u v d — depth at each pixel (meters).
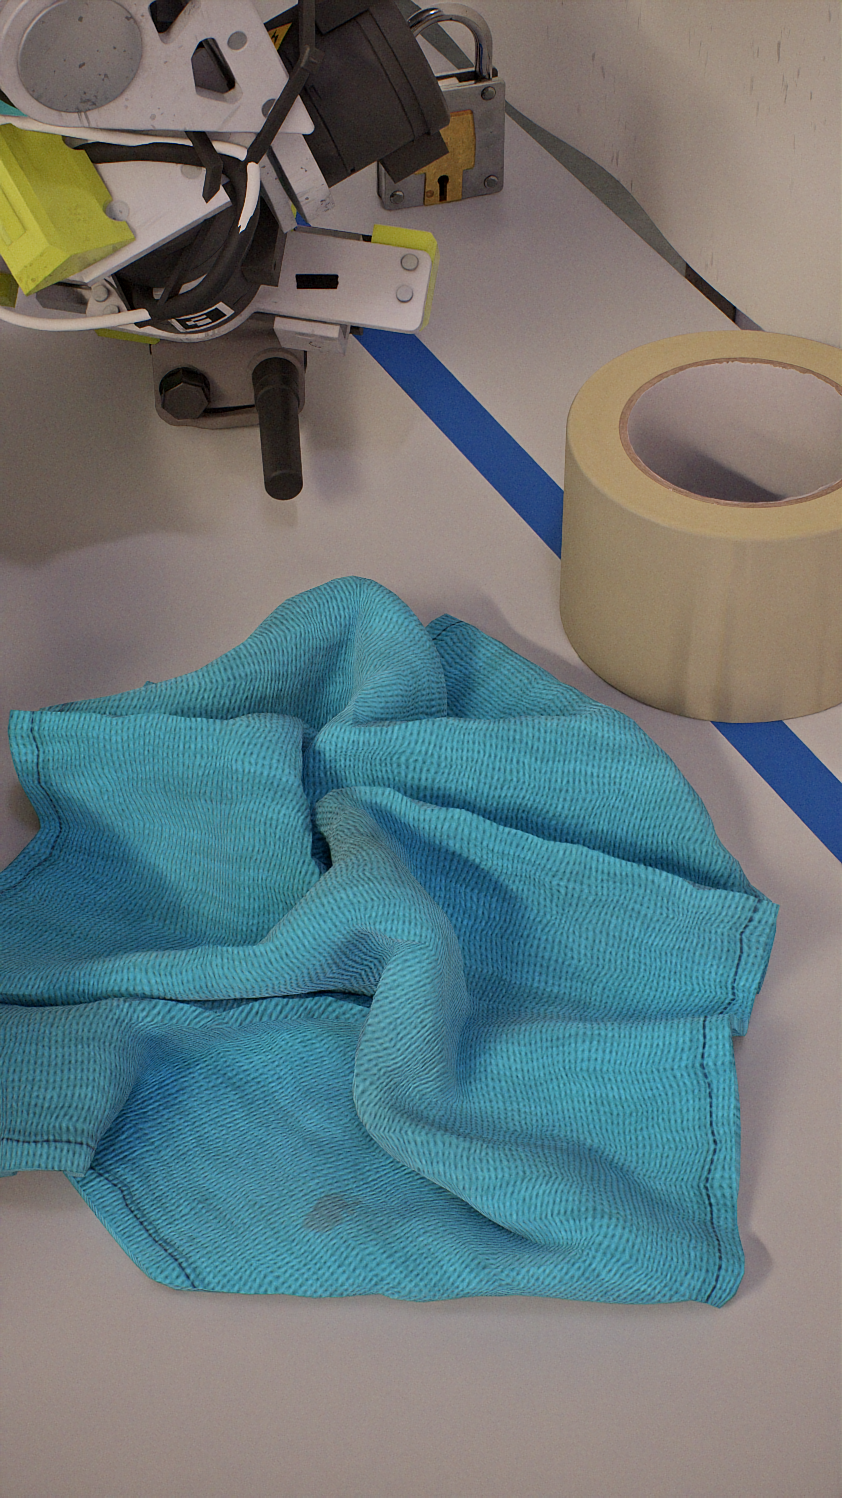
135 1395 0.812
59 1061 0.846
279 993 0.865
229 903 0.923
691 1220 0.845
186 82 0.911
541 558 1.075
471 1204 0.837
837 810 0.979
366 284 1.051
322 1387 0.814
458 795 0.945
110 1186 0.859
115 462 1.117
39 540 1.083
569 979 0.914
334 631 0.982
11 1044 0.854
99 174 0.942
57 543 1.081
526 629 1.047
